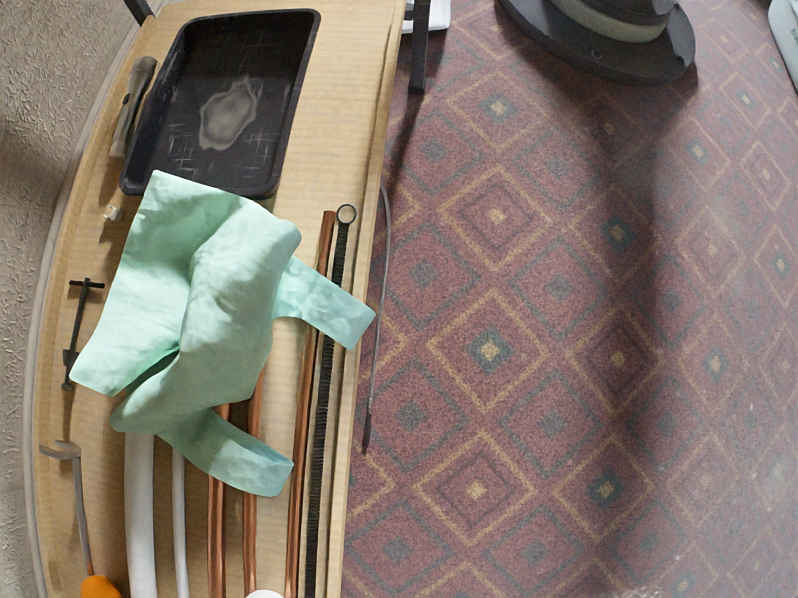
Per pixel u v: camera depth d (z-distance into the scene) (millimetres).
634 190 799
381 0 587
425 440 709
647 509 688
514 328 745
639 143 820
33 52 423
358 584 659
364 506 686
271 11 528
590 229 780
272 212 519
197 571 437
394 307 747
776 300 767
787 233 799
